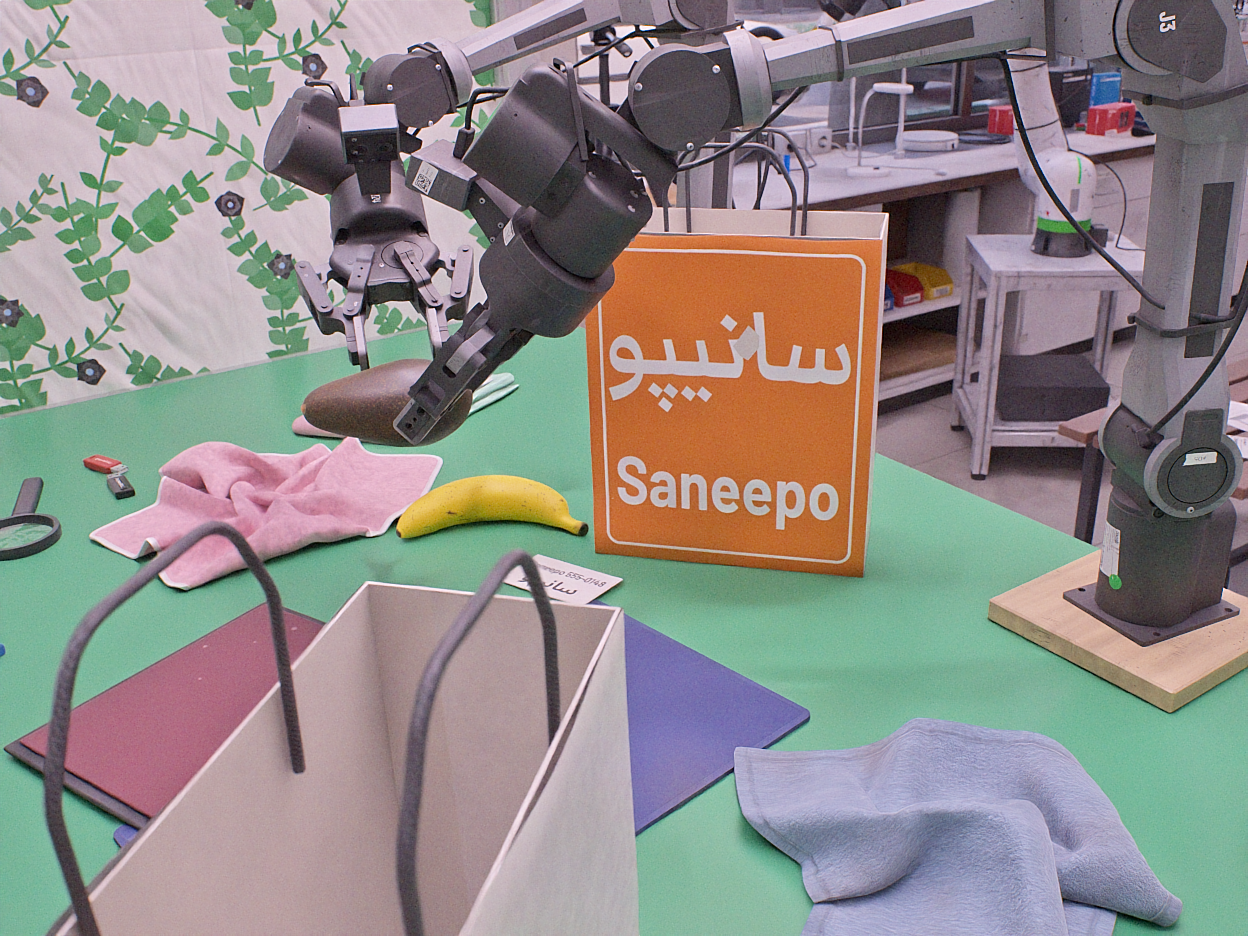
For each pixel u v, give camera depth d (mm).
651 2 1020
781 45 672
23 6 1215
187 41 1314
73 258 1319
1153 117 724
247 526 1009
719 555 963
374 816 417
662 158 691
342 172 934
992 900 589
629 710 780
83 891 259
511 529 1037
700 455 933
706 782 711
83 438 1265
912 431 3562
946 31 667
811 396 891
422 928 236
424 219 930
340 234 914
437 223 1555
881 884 614
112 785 711
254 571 321
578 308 731
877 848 613
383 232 917
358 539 1028
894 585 928
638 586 939
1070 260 3054
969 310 3399
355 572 973
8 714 800
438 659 238
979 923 587
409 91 941
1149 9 649
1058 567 947
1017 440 3163
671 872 647
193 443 1243
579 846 340
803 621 883
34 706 808
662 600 918
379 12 1424
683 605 910
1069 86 4180
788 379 890
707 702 786
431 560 989
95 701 793
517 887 287
